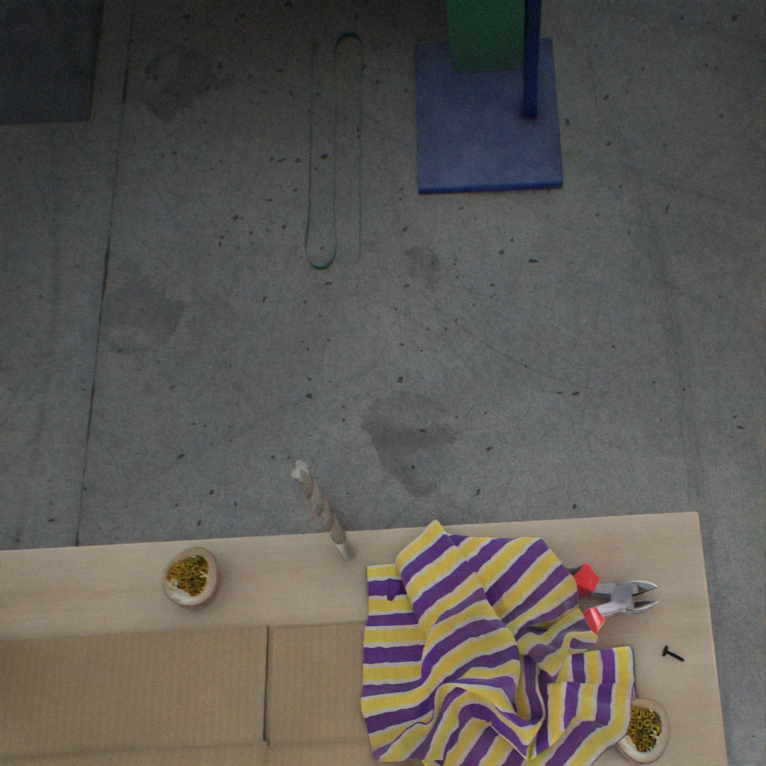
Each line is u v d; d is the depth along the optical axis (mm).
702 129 1764
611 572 591
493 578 570
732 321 1632
